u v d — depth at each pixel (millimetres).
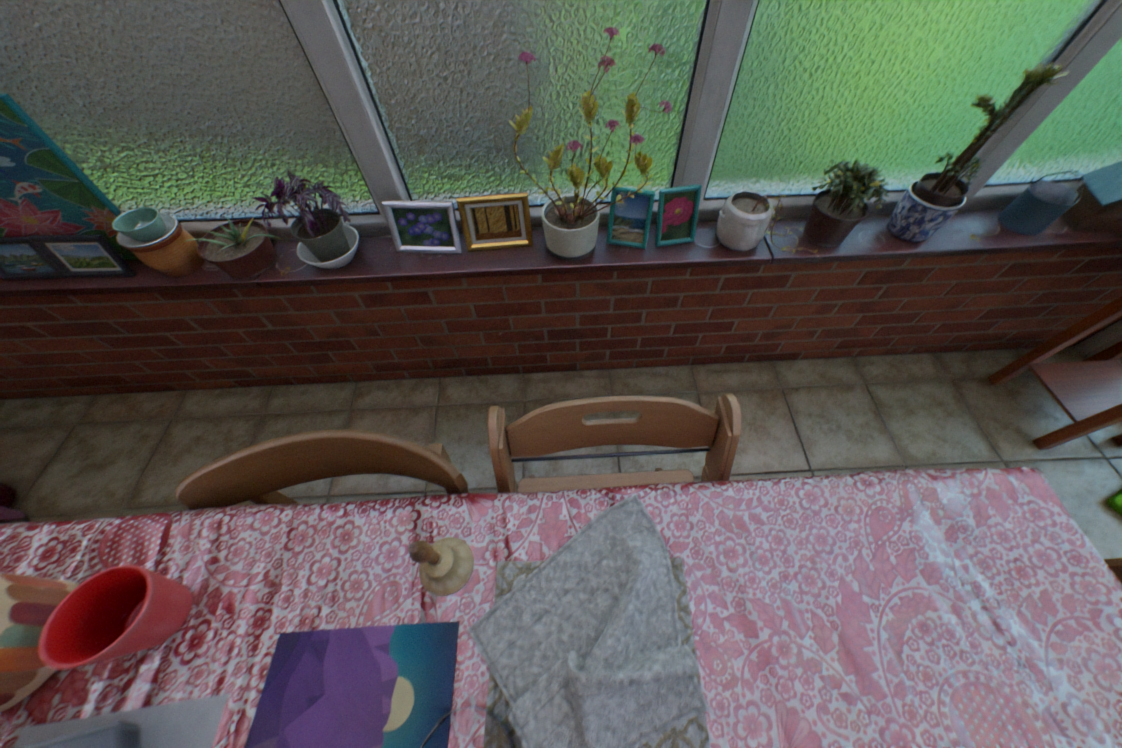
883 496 703
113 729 513
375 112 1025
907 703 565
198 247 1161
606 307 1427
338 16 872
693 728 549
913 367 1729
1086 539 671
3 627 533
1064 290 1476
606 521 689
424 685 578
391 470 824
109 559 675
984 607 623
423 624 616
